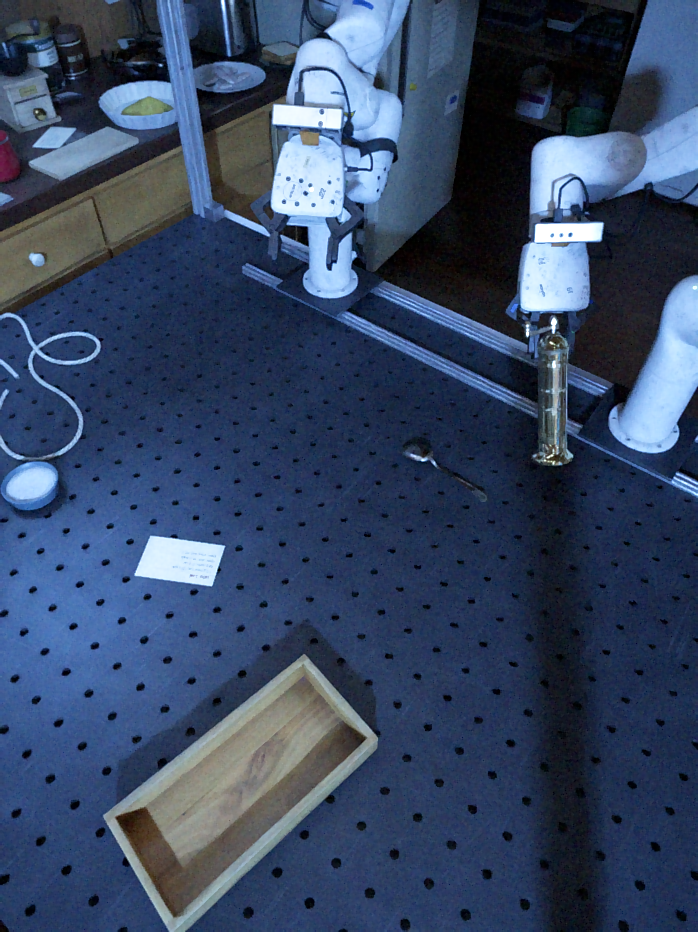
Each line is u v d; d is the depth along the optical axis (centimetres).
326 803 82.9
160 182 191.8
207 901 72.4
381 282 152.2
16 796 82.9
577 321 97.7
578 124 346.6
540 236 88.9
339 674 93.8
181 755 81.5
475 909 75.9
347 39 102.1
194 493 114.5
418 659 95.4
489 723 89.6
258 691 86.8
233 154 209.7
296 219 94.2
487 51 424.3
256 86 202.2
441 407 129.0
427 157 275.9
